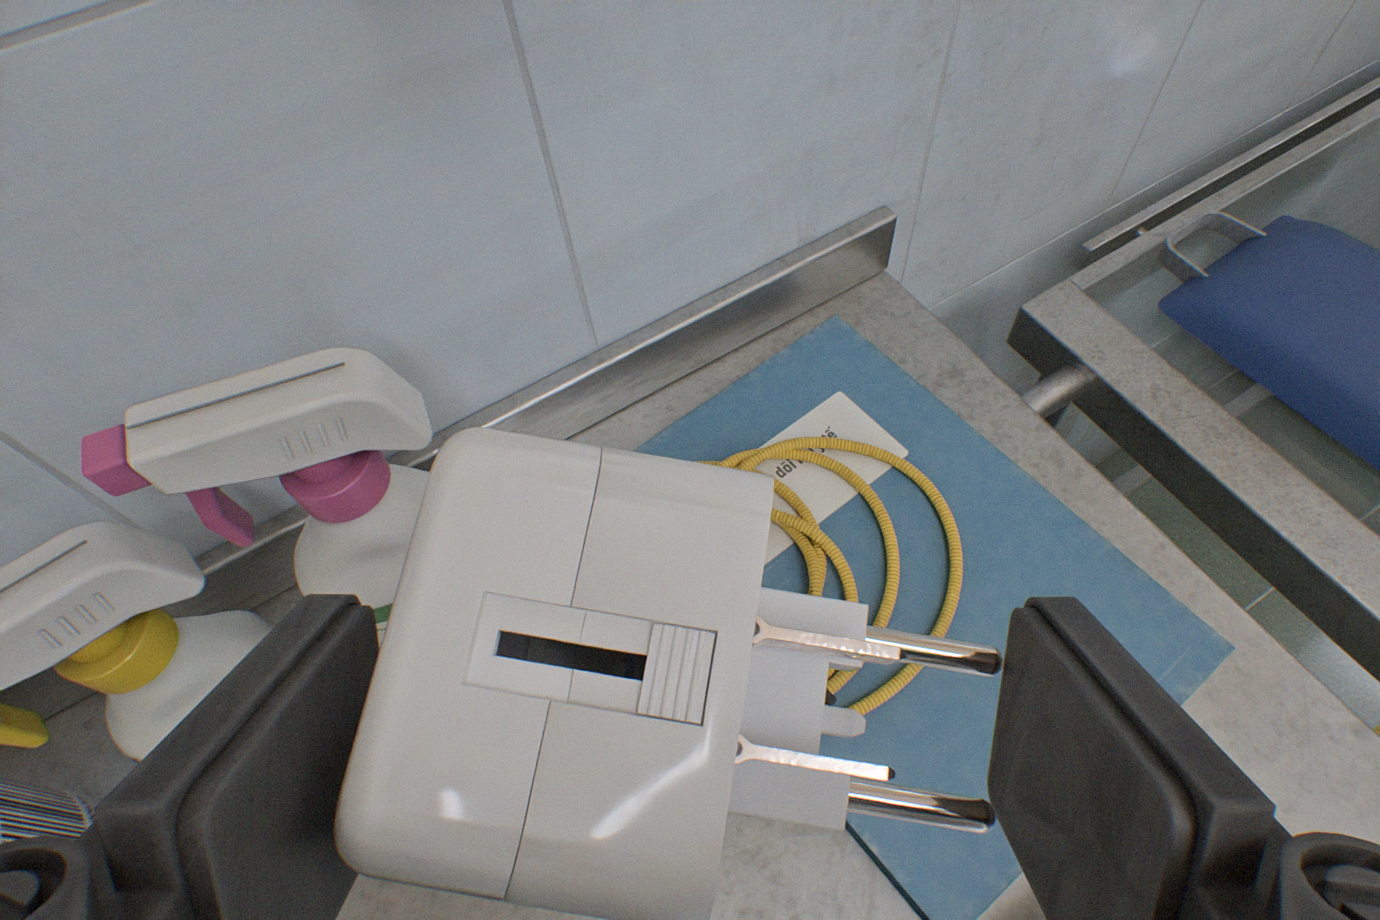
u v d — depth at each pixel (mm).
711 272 501
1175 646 420
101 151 274
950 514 457
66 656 276
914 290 658
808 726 100
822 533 447
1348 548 503
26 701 421
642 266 463
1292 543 507
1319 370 535
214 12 263
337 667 91
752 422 502
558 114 361
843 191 514
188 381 355
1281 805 394
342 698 92
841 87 446
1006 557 449
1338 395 528
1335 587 495
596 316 472
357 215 343
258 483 420
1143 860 72
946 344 547
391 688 82
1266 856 71
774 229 504
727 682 83
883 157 512
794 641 90
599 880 78
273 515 443
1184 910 69
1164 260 626
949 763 395
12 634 256
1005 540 454
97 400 338
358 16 287
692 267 488
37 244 283
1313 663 1319
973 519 462
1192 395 566
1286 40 700
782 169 468
